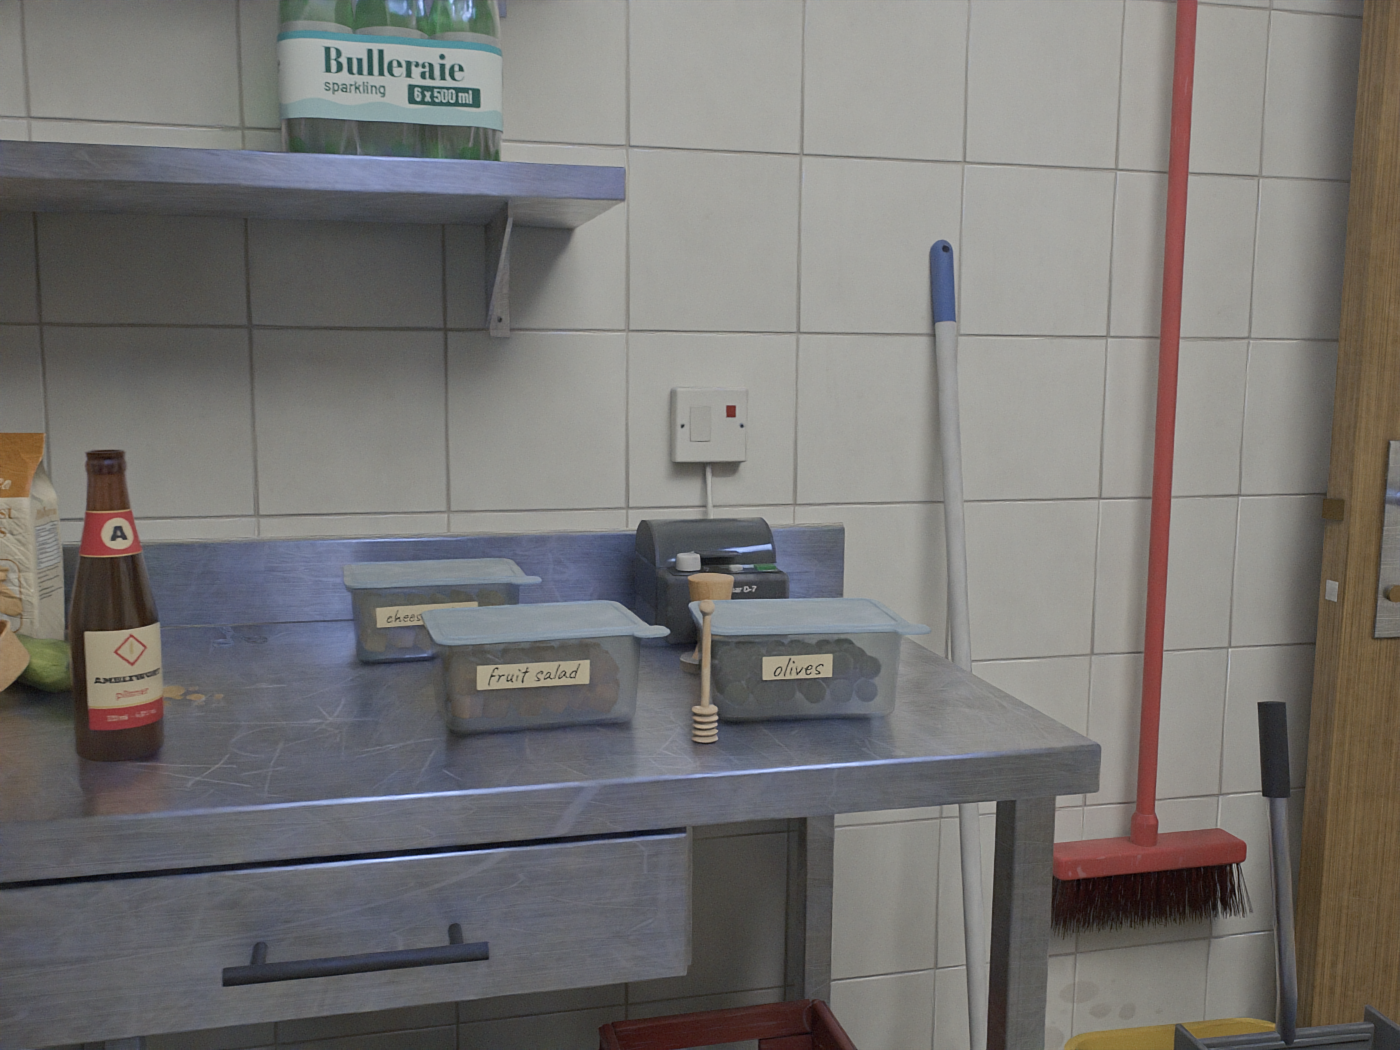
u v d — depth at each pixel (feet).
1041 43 5.106
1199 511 5.560
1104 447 5.409
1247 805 5.823
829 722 3.491
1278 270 5.497
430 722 3.454
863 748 3.268
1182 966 5.854
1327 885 5.324
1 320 4.345
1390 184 4.953
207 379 4.526
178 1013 2.850
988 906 5.568
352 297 4.606
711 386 4.967
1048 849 3.425
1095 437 5.393
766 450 5.054
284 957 2.890
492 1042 5.106
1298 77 5.398
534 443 4.832
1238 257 5.443
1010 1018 3.466
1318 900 5.337
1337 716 5.224
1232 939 5.900
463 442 4.768
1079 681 5.530
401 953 2.817
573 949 3.053
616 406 4.888
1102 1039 5.365
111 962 2.800
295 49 3.775
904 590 5.276
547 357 4.801
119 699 3.068
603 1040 4.507
